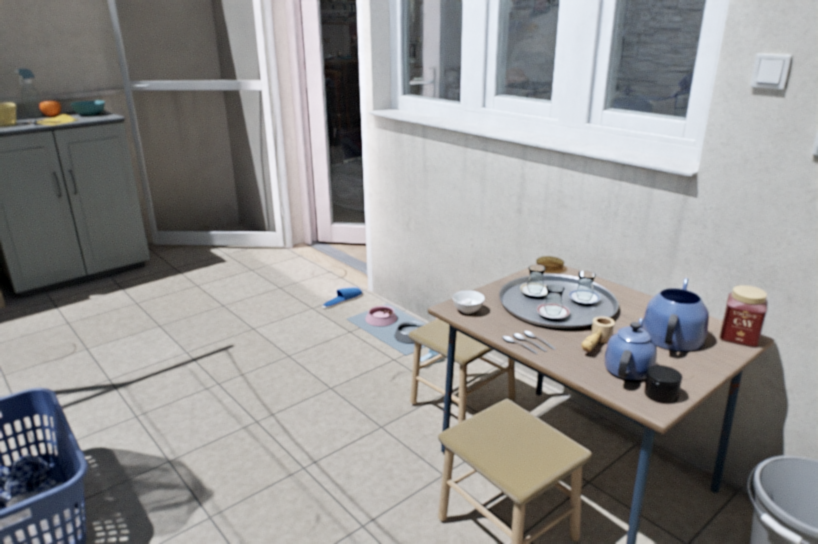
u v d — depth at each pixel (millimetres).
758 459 1885
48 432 2240
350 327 2946
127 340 2854
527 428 1724
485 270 2589
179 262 3720
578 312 1844
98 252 3415
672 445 2110
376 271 3226
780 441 1818
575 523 1719
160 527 1825
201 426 2262
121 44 3463
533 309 1865
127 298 3267
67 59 3422
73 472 1821
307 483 1986
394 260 3075
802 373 1718
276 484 1984
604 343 1682
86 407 2378
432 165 2668
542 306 1852
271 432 2226
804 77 1526
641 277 2028
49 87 3406
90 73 3516
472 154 2467
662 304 1640
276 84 3521
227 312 3105
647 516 1844
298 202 3904
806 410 1737
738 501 1895
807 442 1758
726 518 1833
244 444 2167
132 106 3600
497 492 1941
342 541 1770
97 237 3388
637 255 2017
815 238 1603
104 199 3352
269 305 3172
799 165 1586
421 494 1936
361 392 2450
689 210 1842
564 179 2158
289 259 3746
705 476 1996
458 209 2616
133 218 3487
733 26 1618
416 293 3007
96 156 3261
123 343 2829
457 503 1900
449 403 2015
